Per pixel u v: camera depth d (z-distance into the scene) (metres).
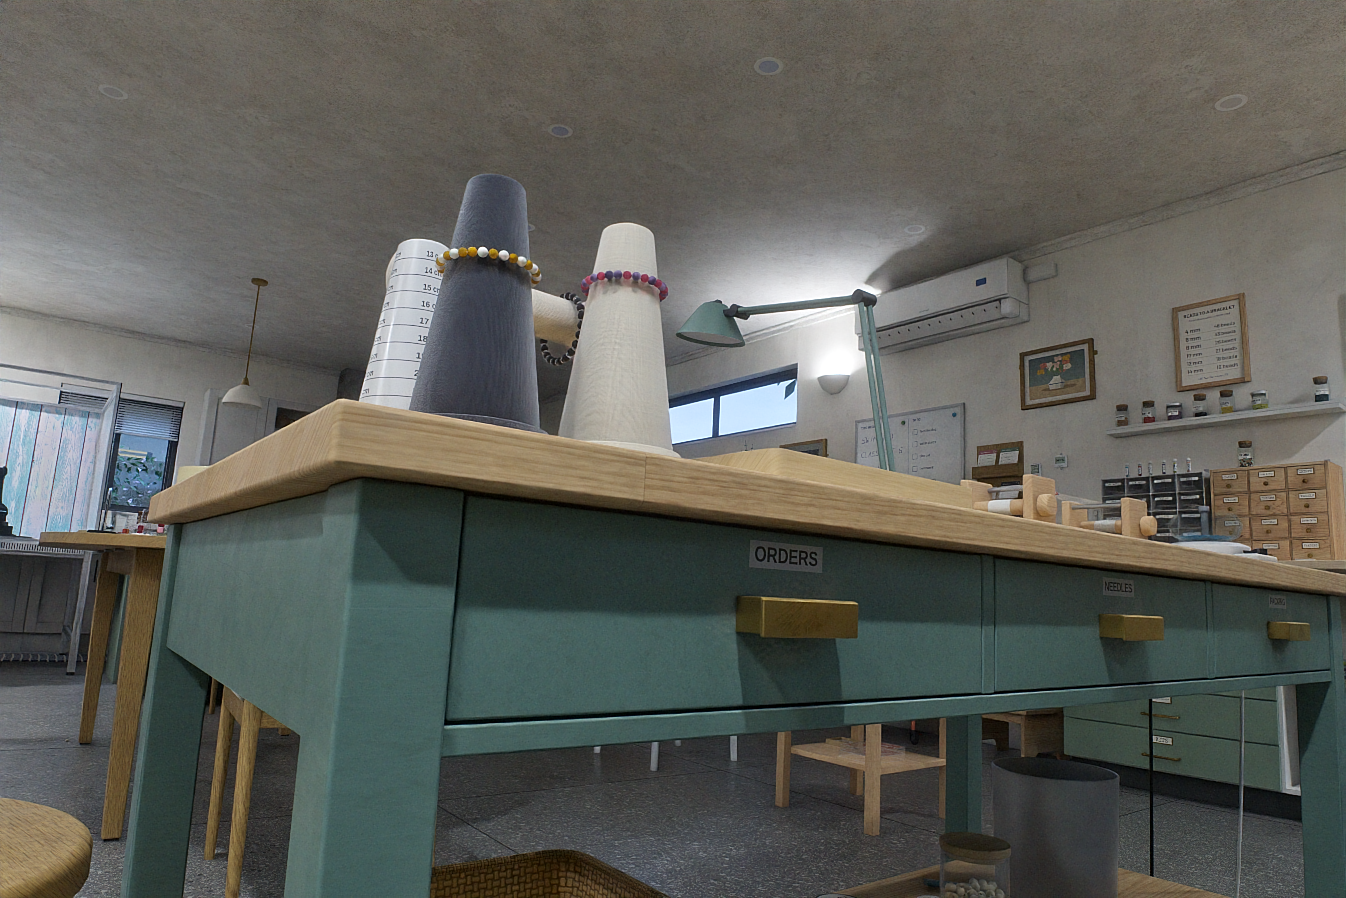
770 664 0.554
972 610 0.699
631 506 0.478
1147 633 0.838
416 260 0.587
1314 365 3.372
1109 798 1.313
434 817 0.404
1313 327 3.392
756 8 2.748
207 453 6.904
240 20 2.920
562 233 4.599
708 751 3.701
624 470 0.468
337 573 0.405
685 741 3.926
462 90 3.297
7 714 3.547
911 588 0.652
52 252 5.213
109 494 6.508
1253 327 3.573
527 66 3.123
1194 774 3.076
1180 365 3.778
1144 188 3.760
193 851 1.989
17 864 0.479
